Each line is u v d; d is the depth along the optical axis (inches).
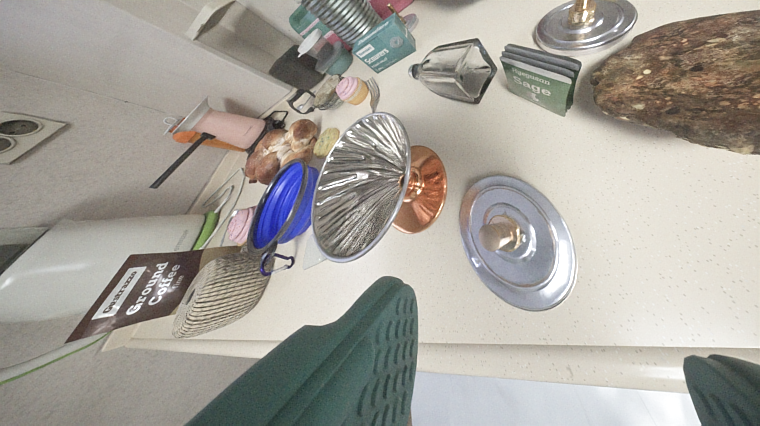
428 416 8.90
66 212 15.89
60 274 11.74
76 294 12.03
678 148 4.47
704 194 3.95
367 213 6.11
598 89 5.02
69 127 17.68
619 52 5.58
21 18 13.93
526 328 4.33
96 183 17.56
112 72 18.26
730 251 3.48
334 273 7.95
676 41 4.68
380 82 14.60
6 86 16.14
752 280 3.24
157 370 16.11
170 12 17.17
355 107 14.75
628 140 5.03
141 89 20.25
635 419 6.34
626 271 3.99
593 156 5.26
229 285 8.57
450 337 4.96
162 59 18.08
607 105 4.53
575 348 3.83
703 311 3.33
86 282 12.27
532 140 6.35
